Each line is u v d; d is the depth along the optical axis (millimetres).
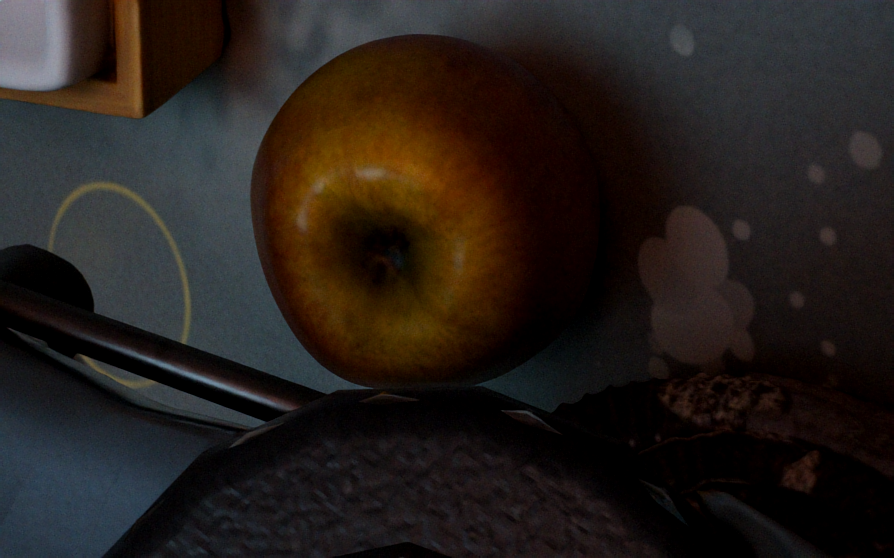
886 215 164
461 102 148
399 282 149
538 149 152
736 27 170
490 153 144
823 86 165
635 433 155
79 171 270
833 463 146
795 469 147
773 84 169
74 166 270
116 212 265
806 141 168
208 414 262
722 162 177
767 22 168
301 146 149
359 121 145
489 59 161
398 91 148
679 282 185
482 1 195
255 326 246
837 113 165
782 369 179
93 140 264
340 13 213
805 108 167
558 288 155
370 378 155
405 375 152
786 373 178
